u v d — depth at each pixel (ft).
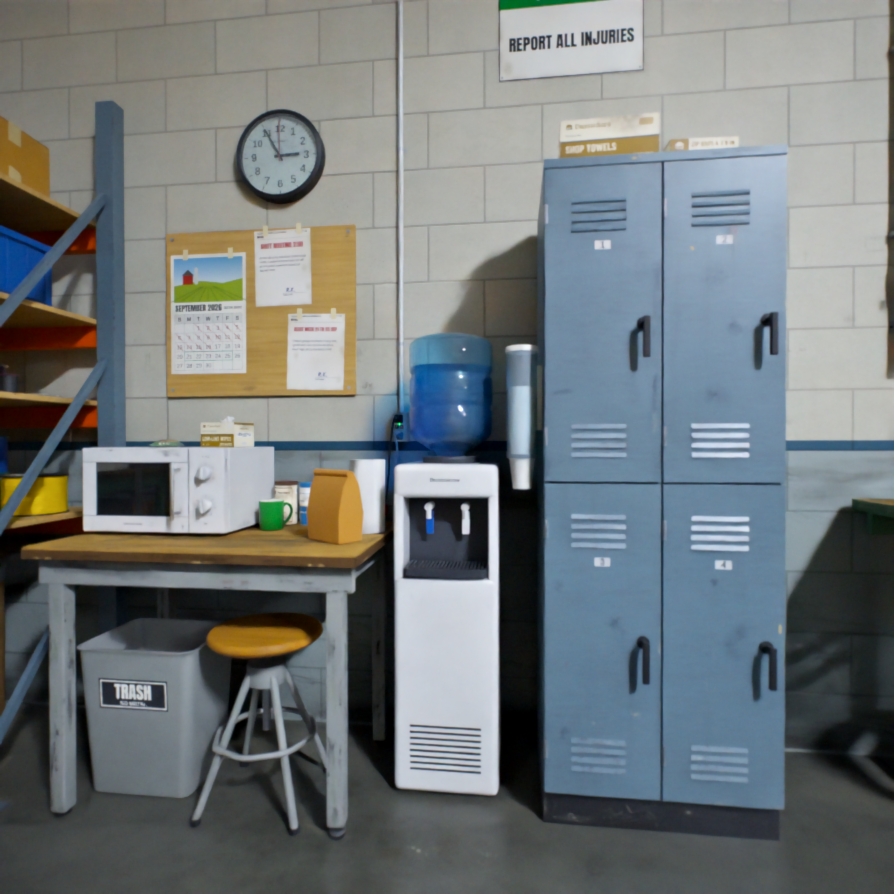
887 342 6.072
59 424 6.135
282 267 6.847
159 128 7.086
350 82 6.776
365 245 6.773
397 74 6.705
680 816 4.930
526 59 6.509
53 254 6.008
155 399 7.127
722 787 4.791
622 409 4.863
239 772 5.854
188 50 7.028
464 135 6.613
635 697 4.872
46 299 6.330
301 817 5.151
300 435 6.896
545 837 4.886
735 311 4.741
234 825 5.045
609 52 6.394
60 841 4.846
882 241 6.069
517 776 5.777
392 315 6.740
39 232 6.965
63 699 5.144
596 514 4.898
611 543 4.884
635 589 4.864
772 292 4.704
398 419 6.450
